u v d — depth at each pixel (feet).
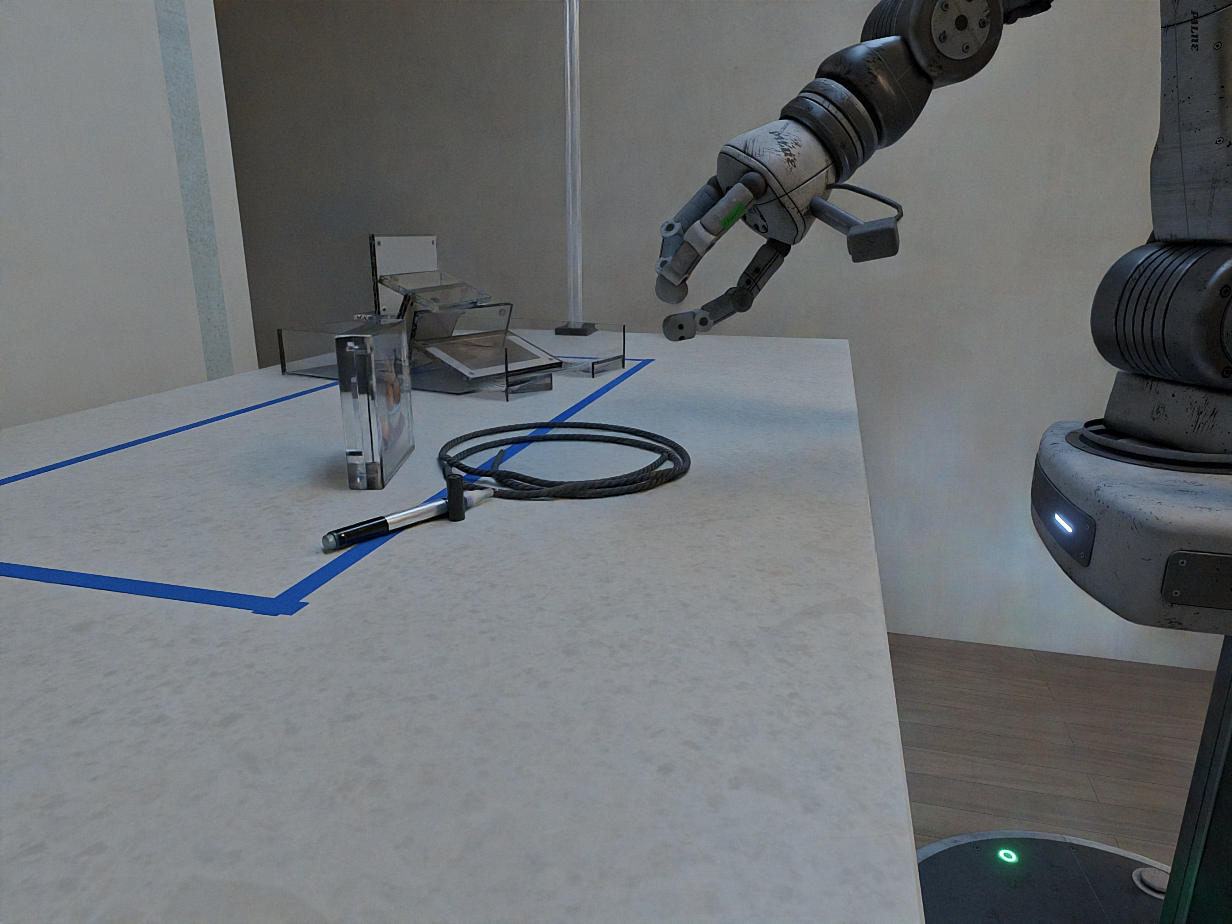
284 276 7.202
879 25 1.634
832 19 5.546
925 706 5.568
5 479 1.891
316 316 7.224
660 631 1.174
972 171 5.568
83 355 2.937
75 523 1.607
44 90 2.724
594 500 1.749
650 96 5.989
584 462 2.040
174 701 0.997
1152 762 4.981
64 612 1.230
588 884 0.717
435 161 6.554
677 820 0.796
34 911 0.688
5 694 1.011
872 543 1.508
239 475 1.926
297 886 0.715
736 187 1.534
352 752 0.899
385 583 1.333
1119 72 5.201
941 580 6.380
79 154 2.864
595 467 1.996
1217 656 5.990
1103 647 6.189
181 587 1.314
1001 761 4.988
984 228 5.642
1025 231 5.581
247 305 3.727
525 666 1.078
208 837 0.772
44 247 2.764
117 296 3.056
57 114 2.774
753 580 1.347
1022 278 5.663
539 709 0.981
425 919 0.680
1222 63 1.728
